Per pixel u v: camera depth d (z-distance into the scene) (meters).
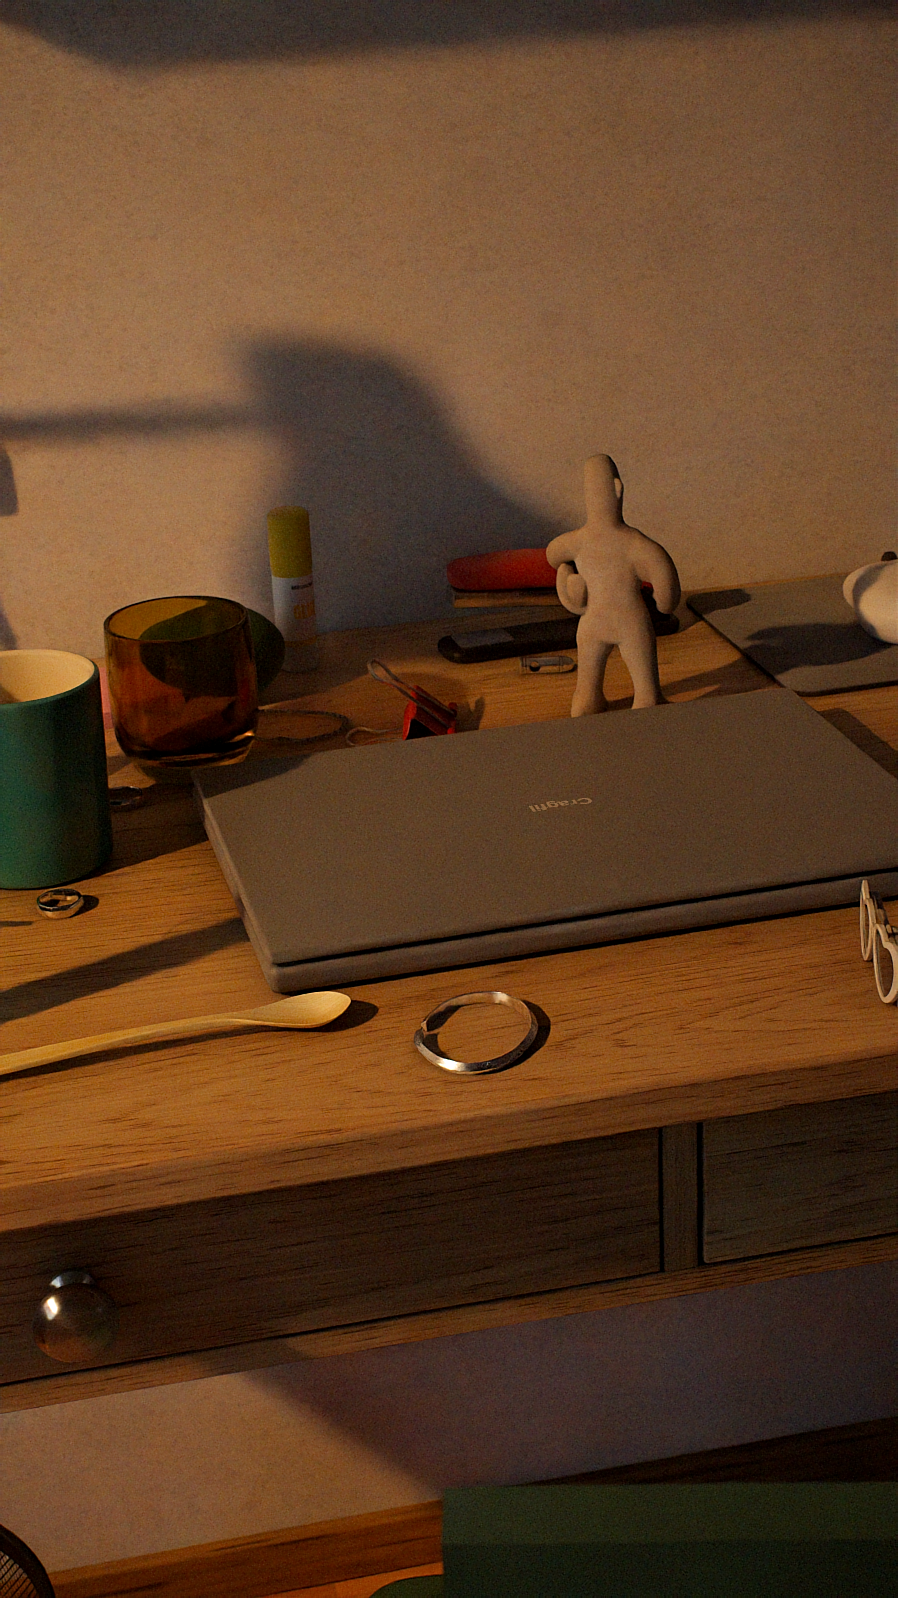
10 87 1.309
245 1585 1.720
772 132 1.412
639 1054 0.938
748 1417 1.781
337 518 1.444
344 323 1.399
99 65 1.315
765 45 1.391
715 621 1.419
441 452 1.442
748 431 1.480
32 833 1.099
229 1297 0.955
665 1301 1.723
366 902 1.029
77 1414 1.649
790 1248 1.007
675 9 1.372
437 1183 0.956
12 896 1.108
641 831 1.086
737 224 1.428
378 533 1.453
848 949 1.015
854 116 1.419
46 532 1.408
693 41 1.381
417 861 1.067
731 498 1.495
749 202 1.425
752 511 1.501
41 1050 0.948
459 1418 1.723
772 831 1.079
